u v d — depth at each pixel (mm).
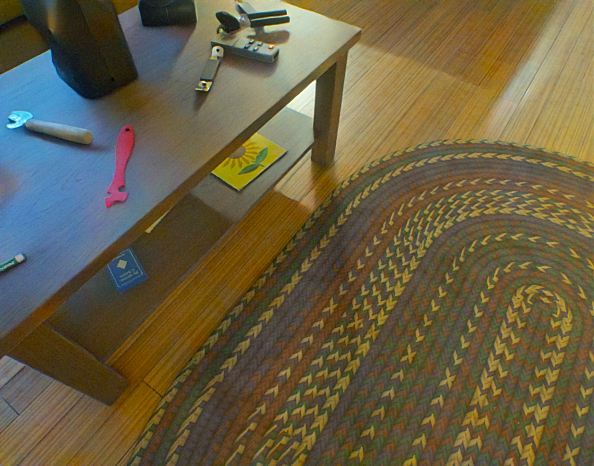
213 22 943
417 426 807
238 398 838
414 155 1276
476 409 825
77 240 568
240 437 794
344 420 813
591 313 953
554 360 886
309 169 1248
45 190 625
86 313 810
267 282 1003
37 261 548
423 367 877
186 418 816
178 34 910
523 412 822
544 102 1453
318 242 1075
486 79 1538
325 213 1134
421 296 979
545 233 1093
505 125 1375
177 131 709
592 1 1928
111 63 743
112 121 726
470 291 987
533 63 1606
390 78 1542
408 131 1356
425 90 1495
